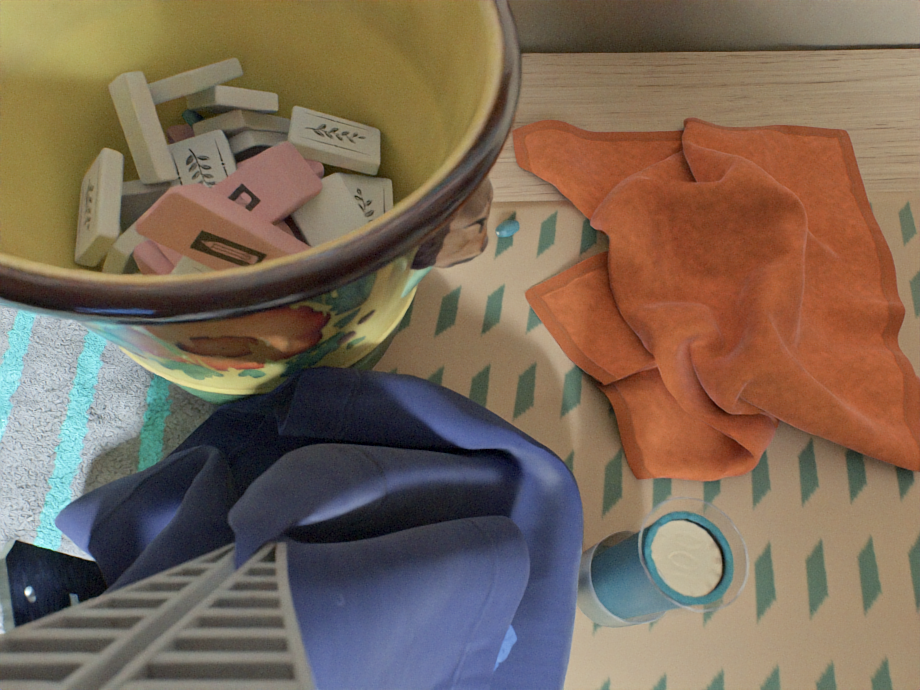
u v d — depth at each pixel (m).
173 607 0.113
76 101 0.232
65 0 0.216
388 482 0.199
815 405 0.267
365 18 0.236
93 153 0.244
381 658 0.172
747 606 0.256
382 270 0.172
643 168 0.356
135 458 0.265
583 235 0.335
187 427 0.272
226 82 0.266
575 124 0.371
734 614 0.254
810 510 0.275
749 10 0.406
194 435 0.266
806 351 0.300
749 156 0.351
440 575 0.191
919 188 0.362
